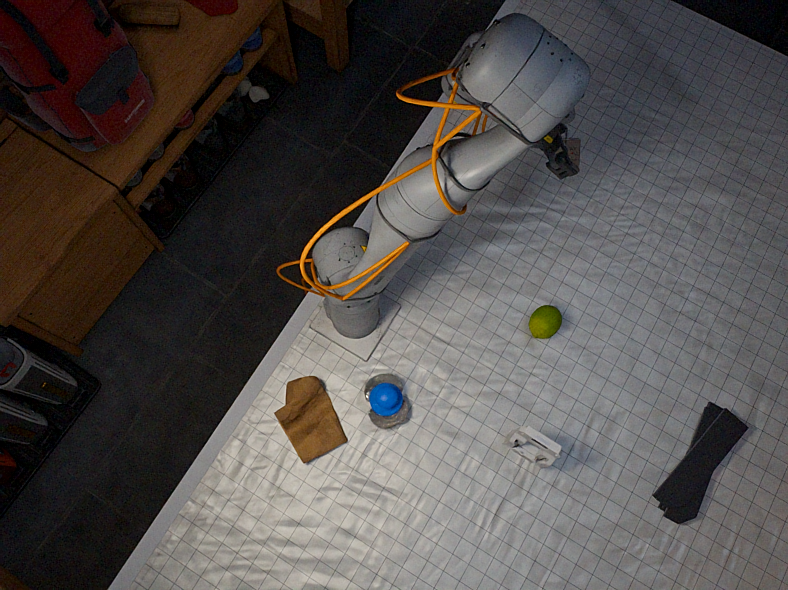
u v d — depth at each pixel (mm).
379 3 2490
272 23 2103
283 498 1189
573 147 1193
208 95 2222
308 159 2299
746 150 1402
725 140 1408
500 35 616
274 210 2243
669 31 1486
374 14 2476
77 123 1638
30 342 2095
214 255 2194
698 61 1464
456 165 743
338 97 2371
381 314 1272
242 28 1916
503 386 1251
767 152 1401
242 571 1153
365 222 1347
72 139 1702
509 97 637
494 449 1218
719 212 1360
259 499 1188
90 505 1963
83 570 1912
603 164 1388
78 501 1966
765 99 1439
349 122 2343
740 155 1398
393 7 2486
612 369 1263
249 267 2187
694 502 1179
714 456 1199
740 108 1431
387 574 1154
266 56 2314
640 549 1171
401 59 2420
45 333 1860
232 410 1235
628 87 1443
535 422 1233
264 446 1214
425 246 1330
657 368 1265
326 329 1262
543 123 647
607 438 1226
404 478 1201
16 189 1762
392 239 844
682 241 1341
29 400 2046
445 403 1241
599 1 1507
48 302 1798
